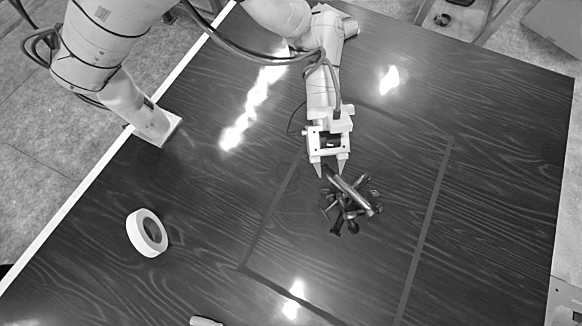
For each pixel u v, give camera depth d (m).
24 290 0.650
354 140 0.790
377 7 1.973
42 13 1.995
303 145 0.786
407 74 0.878
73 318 0.626
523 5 1.961
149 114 0.697
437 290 0.638
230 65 0.902
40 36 0.410
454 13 1.670
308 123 0.814
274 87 0.865
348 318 0.618
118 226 0.705
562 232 1.356
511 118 0.811
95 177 0.760
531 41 1.831
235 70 0.893
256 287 0.645
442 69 0.884
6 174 1.514
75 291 0.647
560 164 0.753
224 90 0.864
